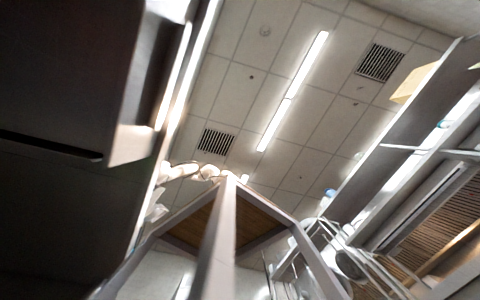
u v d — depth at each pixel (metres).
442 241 2.055
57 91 0.243
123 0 0.206
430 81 1.046
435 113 1.115
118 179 0.433
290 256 1.611
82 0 0.206
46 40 0.221
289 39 1.864
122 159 0.295
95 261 0.537
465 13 1.580
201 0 0.305
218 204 0.271
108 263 0.540
